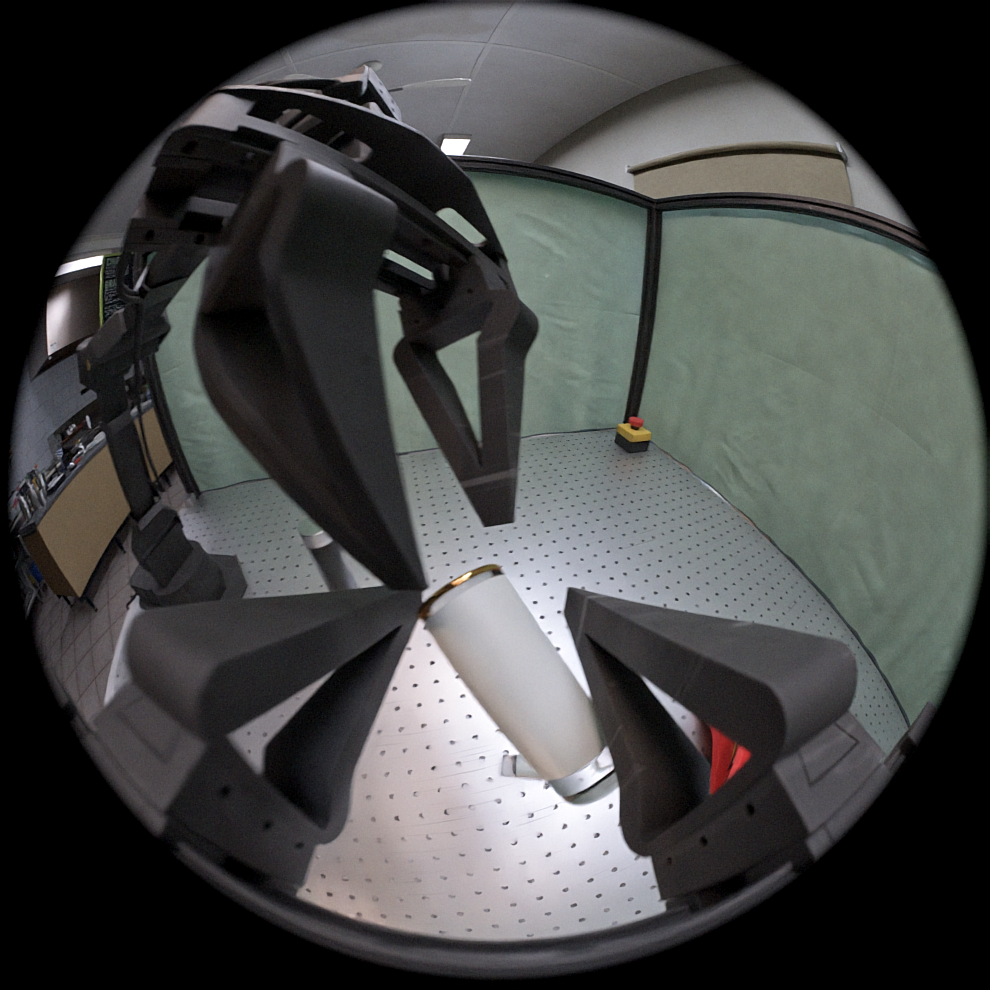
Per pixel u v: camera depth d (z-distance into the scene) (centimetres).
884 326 16.2
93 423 162.0
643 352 74.4
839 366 28.3
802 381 36.9
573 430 86.0
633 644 5.1
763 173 54.1
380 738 25.1
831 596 33.8
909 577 16.5
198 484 58.4
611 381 80.5
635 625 5.2
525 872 13.2
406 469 69.1
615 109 104.6
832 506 34.4
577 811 18.9
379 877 11.1
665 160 100.2
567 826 17.5
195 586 30.2
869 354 21.3
